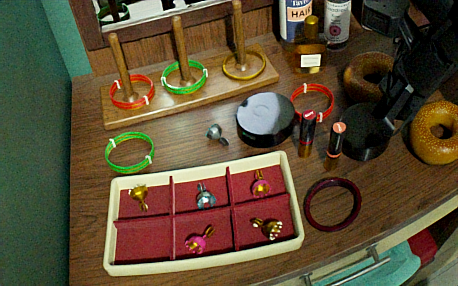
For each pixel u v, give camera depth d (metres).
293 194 0.393
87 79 0.728
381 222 0.331
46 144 0.512
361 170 0.404
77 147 0.593
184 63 0.608
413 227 0.365
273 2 0.651
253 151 0.497
